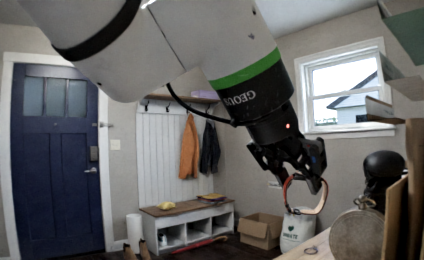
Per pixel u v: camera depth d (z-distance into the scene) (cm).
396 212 36.1
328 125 257.7
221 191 366.2
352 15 222.1
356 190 224.4
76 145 251.4
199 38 28.3
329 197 247.2
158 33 27.3
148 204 295.6
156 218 258.2
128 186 283.2
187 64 30.7
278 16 241.4
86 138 257.5
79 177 251.3
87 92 259.7
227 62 29.6
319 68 267.3
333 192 243.9
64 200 239.5
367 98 43.0
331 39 242.9
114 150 275.8
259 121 33.1
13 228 203.0
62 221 235.4
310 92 277.4
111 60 25.9
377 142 209.3
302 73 275.6
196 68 350.1
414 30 35.9
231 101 32.9
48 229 226.5
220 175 366.4
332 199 244.4
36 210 221.2
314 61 263.2
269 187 310.4
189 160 320.1
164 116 315.3
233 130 361.1
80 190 250.9
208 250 270.3
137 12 25.9
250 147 43.4
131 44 26.1
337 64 250.1
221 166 368.4
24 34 218.0
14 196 208.3
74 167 248.7
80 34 22.2
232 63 29.5
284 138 36.2
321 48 252.9
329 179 248.1
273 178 305.9
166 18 27.1
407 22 33.4
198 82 351.0
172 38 27.7
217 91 34.2
